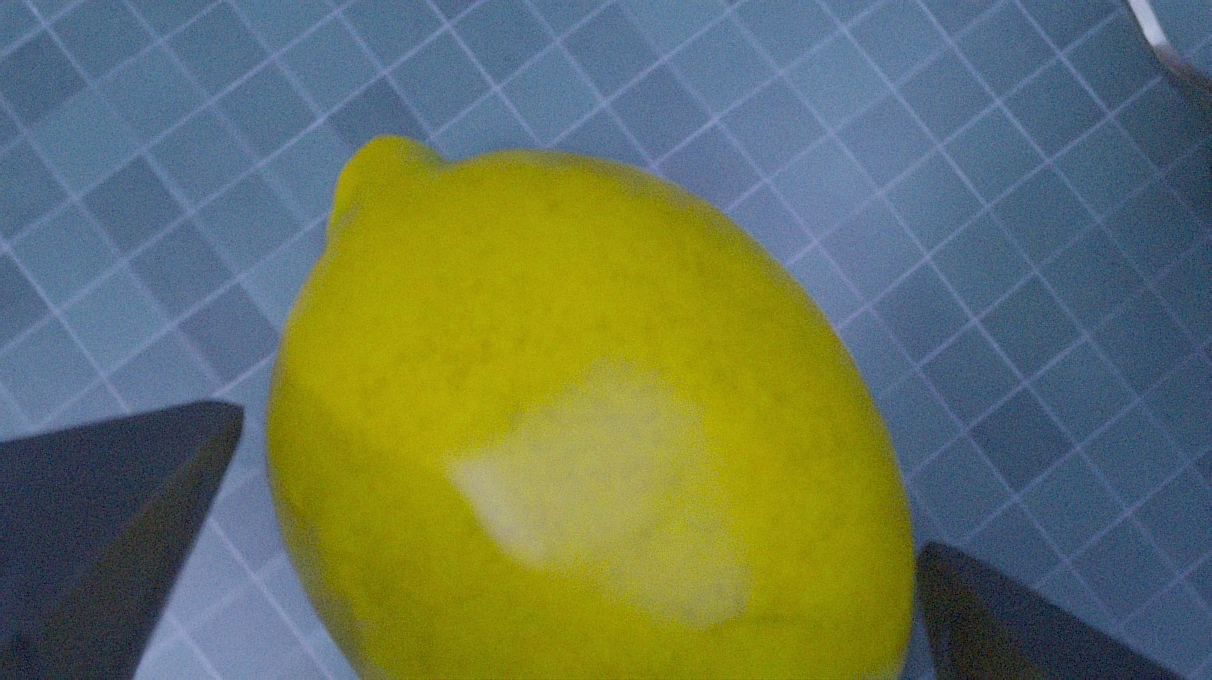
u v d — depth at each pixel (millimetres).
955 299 168
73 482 88
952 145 170
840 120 170
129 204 166
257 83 168
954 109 171
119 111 167
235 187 167
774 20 171
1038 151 170
